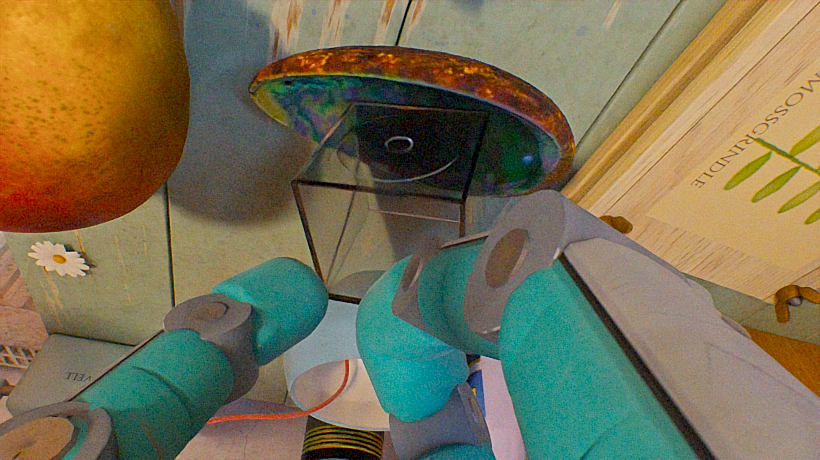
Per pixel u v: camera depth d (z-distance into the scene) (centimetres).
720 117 21.9
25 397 39.9
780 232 27.2
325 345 30.1
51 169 15.8
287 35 23.4
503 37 23.2
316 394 37.7
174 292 39.6
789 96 21.0
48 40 13.6
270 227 33.5
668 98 23.7
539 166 24.5
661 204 25.9
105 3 14.3
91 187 17.3
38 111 14.4
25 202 16.6
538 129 19.2
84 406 6.5
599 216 26.7
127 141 17.0
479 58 24.0
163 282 38.5
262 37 23.5
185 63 19.4
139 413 6.7
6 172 15.4
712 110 21.7
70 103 14.7
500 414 37.6
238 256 35.9
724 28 21.1
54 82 14.2
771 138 22.6
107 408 6.6
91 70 14.6
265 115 26.8
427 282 7.1
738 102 21.3
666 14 22.2
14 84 13.7
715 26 21.5
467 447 8.6
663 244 28.2
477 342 5.8
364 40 23.5
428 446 8.8
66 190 16.8
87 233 34.4
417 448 8.8
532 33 23.0
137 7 15.3
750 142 22.8
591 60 23.9
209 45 23.9
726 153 23.3
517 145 25.3
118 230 34.1
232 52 24.1
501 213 31.9
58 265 36.4
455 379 9.2
